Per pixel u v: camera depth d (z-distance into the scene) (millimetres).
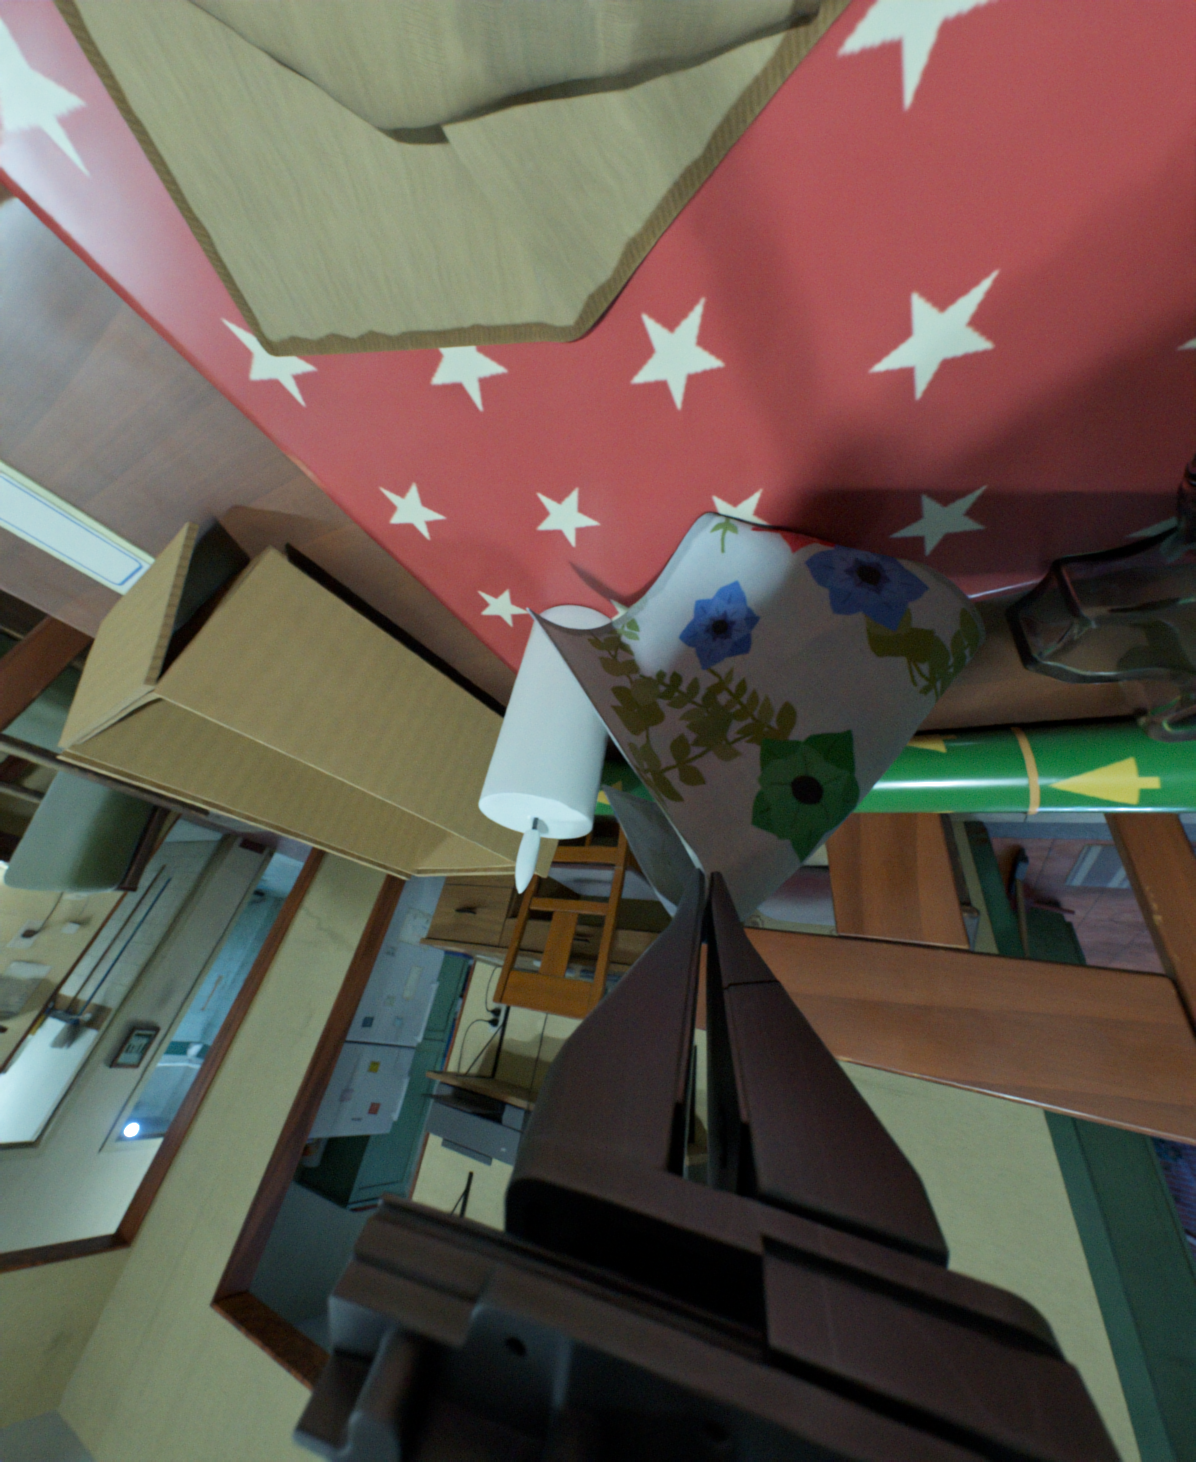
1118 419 148
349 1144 3311
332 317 159
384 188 133
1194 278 124
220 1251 2462
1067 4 99
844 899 504
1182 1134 358
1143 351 136
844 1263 60
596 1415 55
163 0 117
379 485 207
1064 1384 54
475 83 107
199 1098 2968
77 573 301
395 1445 55
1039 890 2322
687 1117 108
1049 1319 1325
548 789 192
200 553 265
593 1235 66
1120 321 132
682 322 144
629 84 113
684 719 178
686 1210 64
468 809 304
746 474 176
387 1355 59
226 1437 2056
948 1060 422
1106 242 122
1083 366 140
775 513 186
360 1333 62
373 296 153
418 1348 60
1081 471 160
